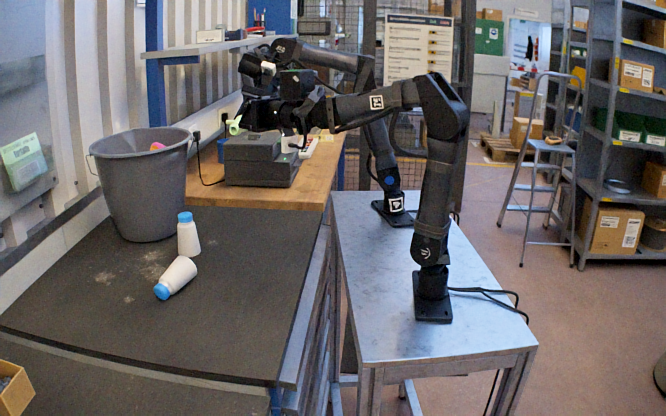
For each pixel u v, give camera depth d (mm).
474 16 3270
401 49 3408
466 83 3478
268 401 716
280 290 1038
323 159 2061
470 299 959
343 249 1167
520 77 12645
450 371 809
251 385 775
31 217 1034
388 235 1246
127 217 1165
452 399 1898
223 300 990
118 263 1112
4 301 871
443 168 836
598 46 2717
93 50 1261
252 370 786
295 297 1013
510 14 10705
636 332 2237
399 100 826
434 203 871
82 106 1205
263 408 700
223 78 2618
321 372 1331
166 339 848
